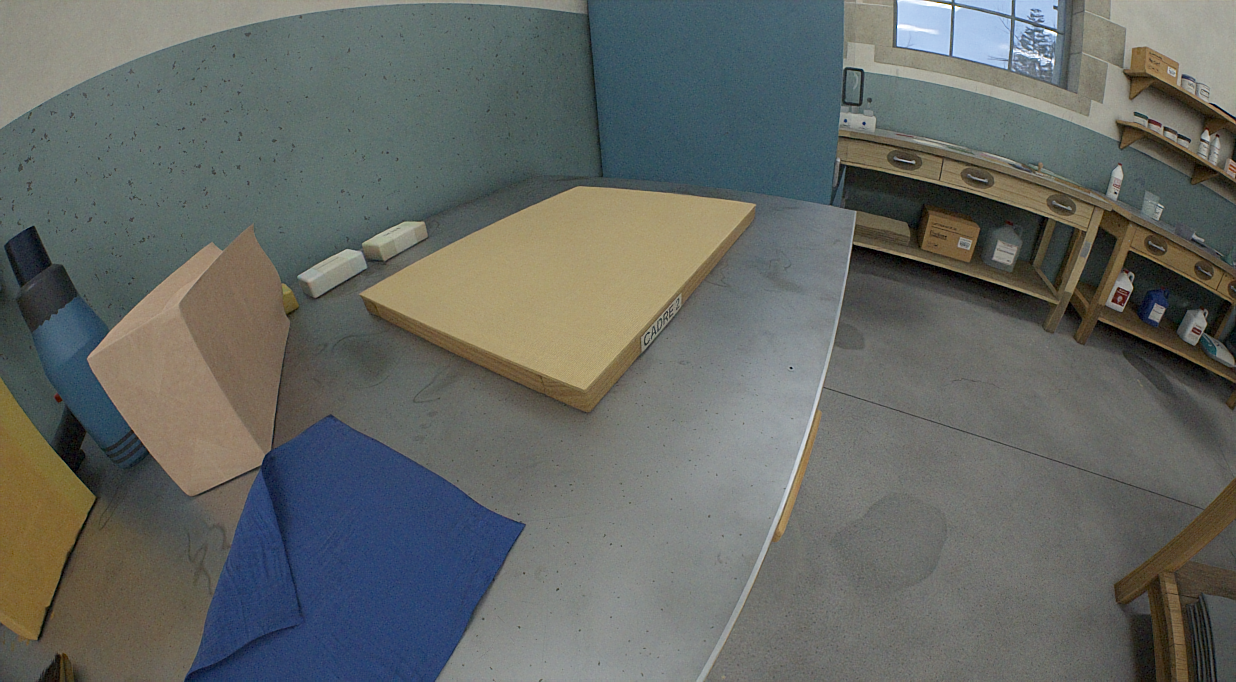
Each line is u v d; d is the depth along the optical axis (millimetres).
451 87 609
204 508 161
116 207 219
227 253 215
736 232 431
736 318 306
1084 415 1018
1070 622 461
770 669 676
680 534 164
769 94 707
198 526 149
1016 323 1653
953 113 1790
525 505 182
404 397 254
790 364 254
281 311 341
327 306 392
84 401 132
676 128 870
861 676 605
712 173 885
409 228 513
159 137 245
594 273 341
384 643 118
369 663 109
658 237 402
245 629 99
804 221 493
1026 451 988
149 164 245
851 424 1276
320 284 415
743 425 215
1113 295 1277
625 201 527
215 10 234
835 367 1542
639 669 115
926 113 1909
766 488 179
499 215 603
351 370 284
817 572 863
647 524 170
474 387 259
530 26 694
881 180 2351
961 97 1698
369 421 234
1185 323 888
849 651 666
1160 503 528
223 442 173
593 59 872
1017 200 1395
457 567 152
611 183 719
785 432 207
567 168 949
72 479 115
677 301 311
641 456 204
